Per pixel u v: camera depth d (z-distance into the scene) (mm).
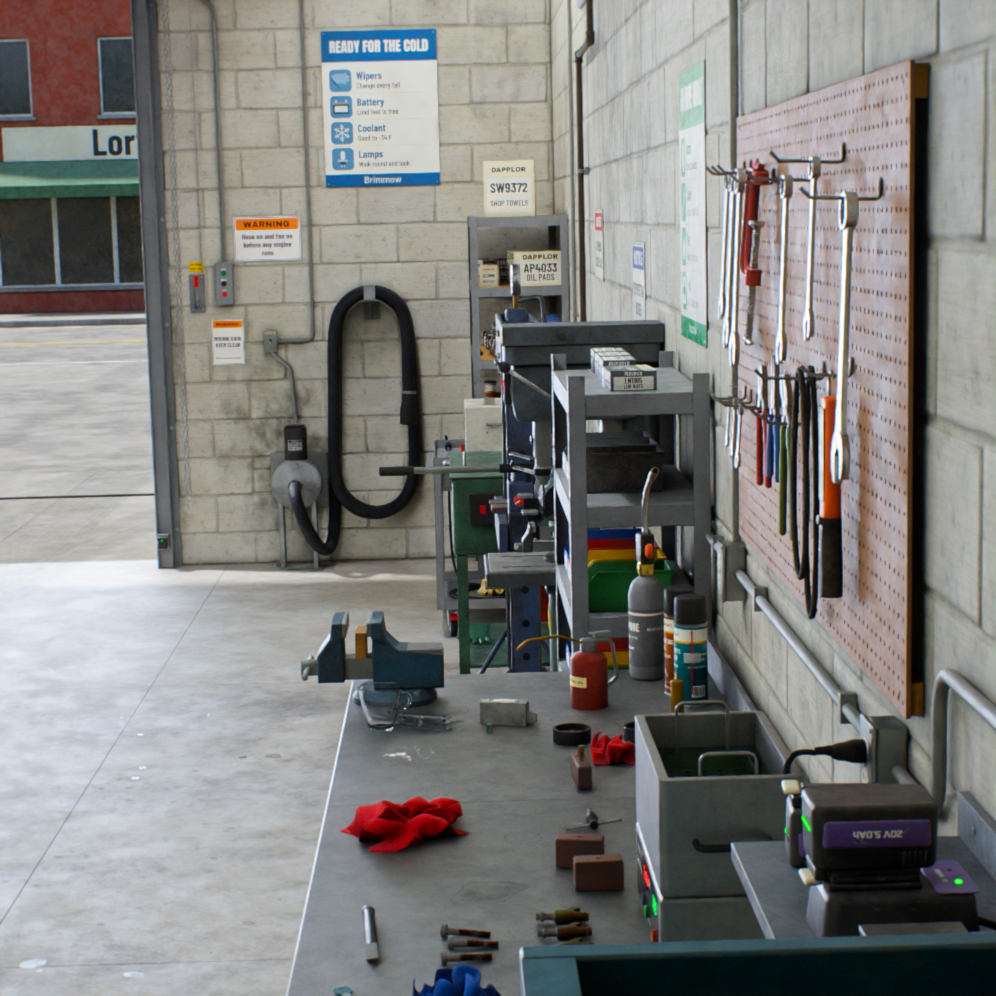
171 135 10376
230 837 5977
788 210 2847
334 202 10444
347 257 10487
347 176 10420
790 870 2063
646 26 5419
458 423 10627
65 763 6839
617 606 4305
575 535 4227
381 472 6244
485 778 3417
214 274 10484
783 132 3108
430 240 10484
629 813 3200
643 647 4080
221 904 5394
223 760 6829
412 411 10383
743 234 3253
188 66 10327
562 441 4880
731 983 1073
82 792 6486
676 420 4931
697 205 4364
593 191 7582
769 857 2106
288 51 10327
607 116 6819
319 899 2831
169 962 4983
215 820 6149
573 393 4183
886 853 1816
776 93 3303
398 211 10459
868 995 1076
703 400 4192
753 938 2465
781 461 2989
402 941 2660
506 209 9351
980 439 2085
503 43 10345
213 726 7291
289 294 10509
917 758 2401
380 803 3088
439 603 8676
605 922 2713
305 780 6563
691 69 4407
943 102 2192
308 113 10375
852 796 1841
